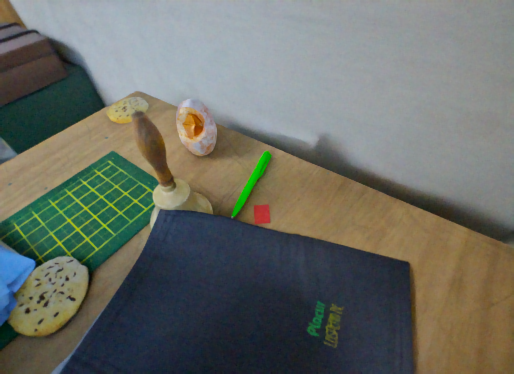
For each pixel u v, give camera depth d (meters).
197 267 0.302
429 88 0.381
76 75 1.140
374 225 0.320
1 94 0.958
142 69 0.854
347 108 0.483
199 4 0.546
